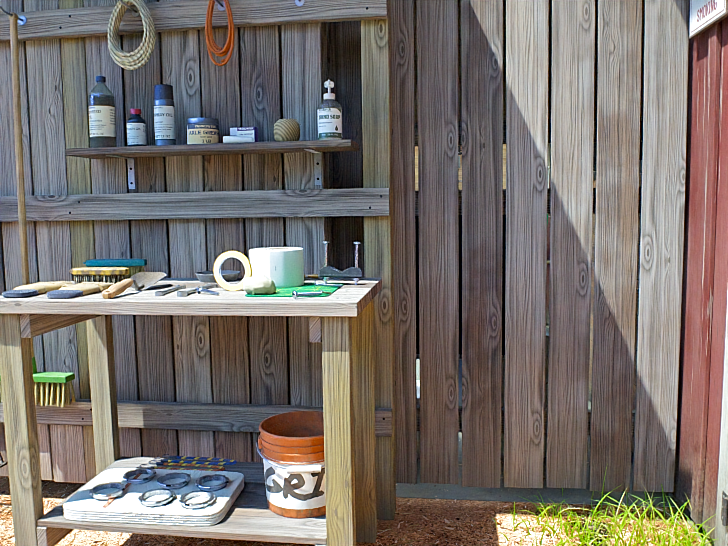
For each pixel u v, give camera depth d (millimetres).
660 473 2361
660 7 2199
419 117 2344
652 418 2345
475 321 2393
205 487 1939
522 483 2432
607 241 2302
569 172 2295
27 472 1821
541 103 2283
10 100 2362
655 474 2364
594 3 2226
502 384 2841
